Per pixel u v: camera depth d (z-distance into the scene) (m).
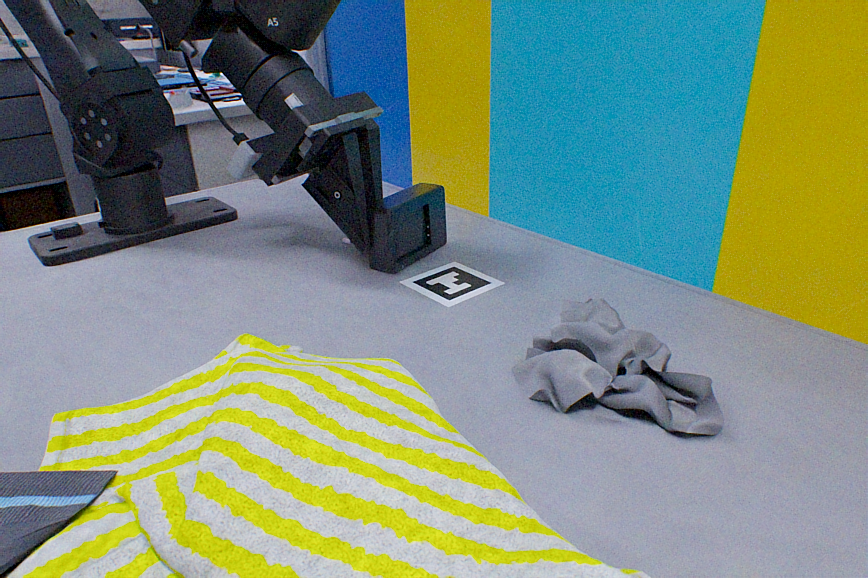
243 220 0.667
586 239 0.566
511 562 0.245
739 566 0.258
